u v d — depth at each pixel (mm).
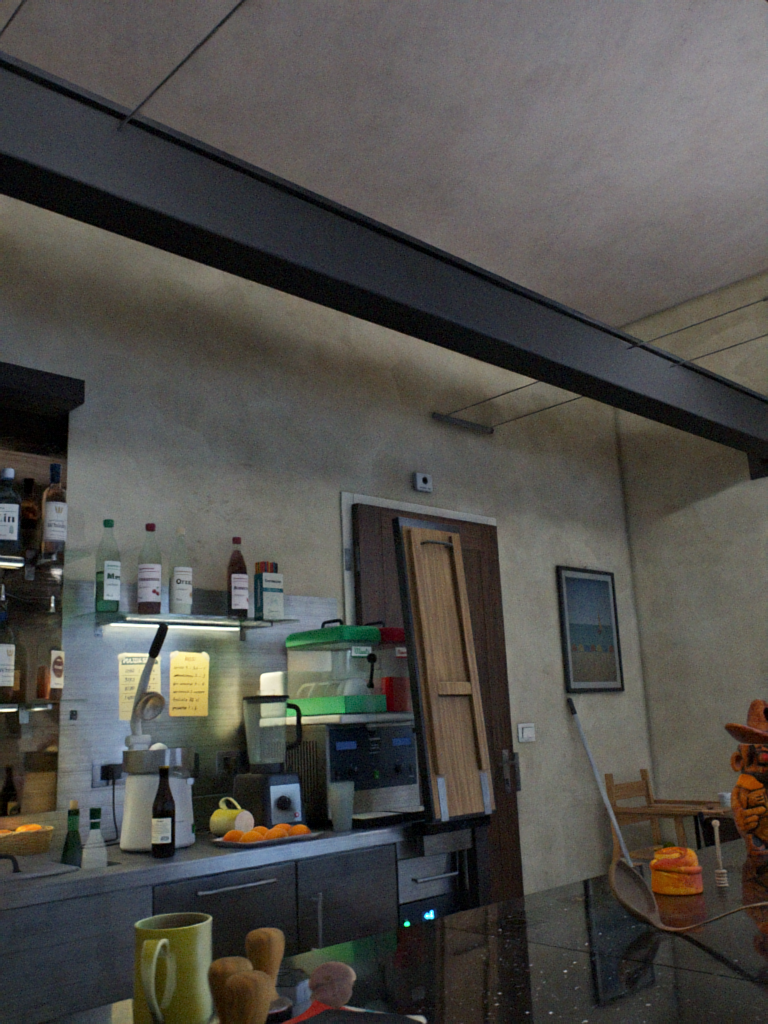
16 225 3021
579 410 5156
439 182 3887
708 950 1195
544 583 4620
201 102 3319
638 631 5126
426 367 4315
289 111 3391
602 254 4570
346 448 3856
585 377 3364
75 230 3169
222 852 2420
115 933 2152
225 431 3442
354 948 1294
